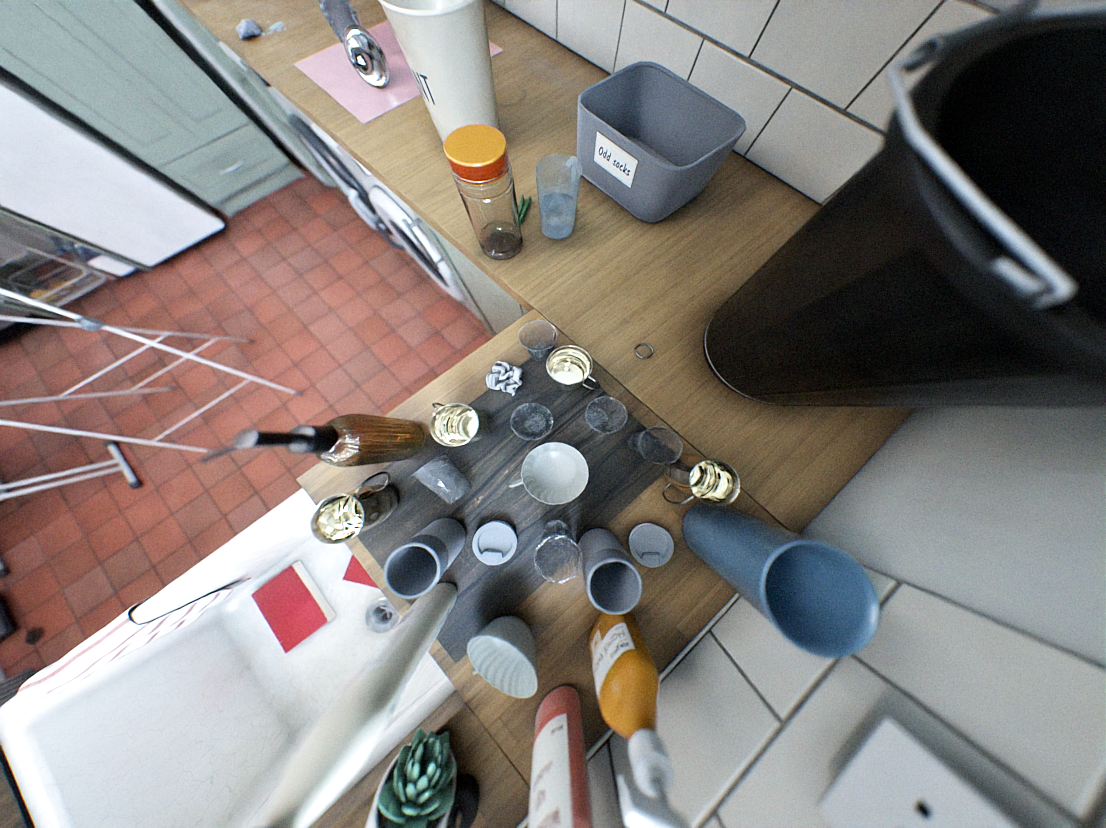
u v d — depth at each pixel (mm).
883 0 287
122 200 1202
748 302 272
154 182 1220
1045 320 107
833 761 175
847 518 306
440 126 436
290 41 554
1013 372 137
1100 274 203
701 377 375
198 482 1196
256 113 1362
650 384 373
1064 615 167
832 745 181
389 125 495
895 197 132
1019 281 107
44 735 326
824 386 236
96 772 331
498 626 266
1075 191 200
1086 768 127
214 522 1157
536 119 497
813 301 197
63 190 1093
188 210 1350
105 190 1155
